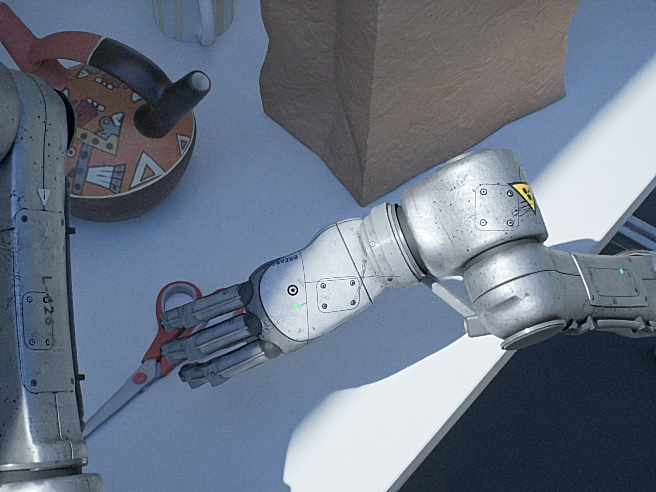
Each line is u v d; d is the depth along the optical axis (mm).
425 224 1091
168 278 1318
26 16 1537
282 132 1437
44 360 919
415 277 1107
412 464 1210
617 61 1512
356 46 1260
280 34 1354
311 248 1111
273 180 1396
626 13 1560
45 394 915
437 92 1340
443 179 1087
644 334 1254
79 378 956
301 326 1103
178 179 1328
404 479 1250
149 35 1522
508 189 1077
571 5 1382
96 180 1277
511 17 1323
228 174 1400
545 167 1414
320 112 1394
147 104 1274
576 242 1355
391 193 1389
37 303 921
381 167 1356
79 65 1340
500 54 1354
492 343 1279
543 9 1346
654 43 1531
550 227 1366
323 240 1112
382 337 1281
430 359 1267
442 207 1086
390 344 1276
